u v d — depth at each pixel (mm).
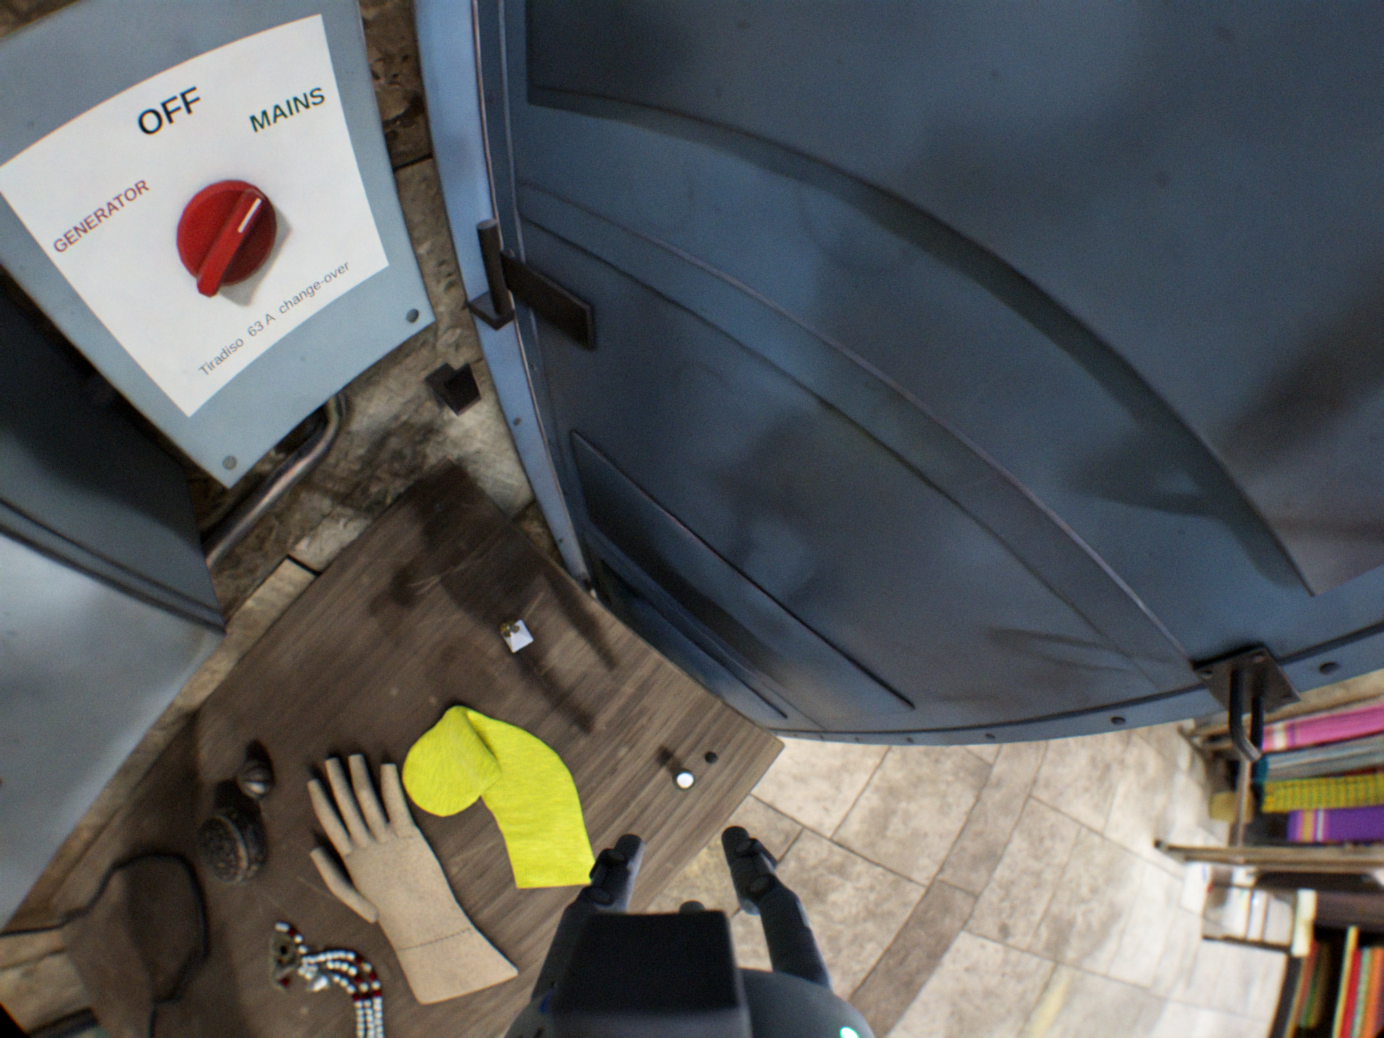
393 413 364
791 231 151
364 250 180
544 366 395
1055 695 188
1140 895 625
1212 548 87
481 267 350
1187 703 112
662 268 208
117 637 72
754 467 268
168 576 110
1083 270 83
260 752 235
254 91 76
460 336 387
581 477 528
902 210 117
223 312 123
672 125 147
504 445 562
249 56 64
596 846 275
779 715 645
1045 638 175
